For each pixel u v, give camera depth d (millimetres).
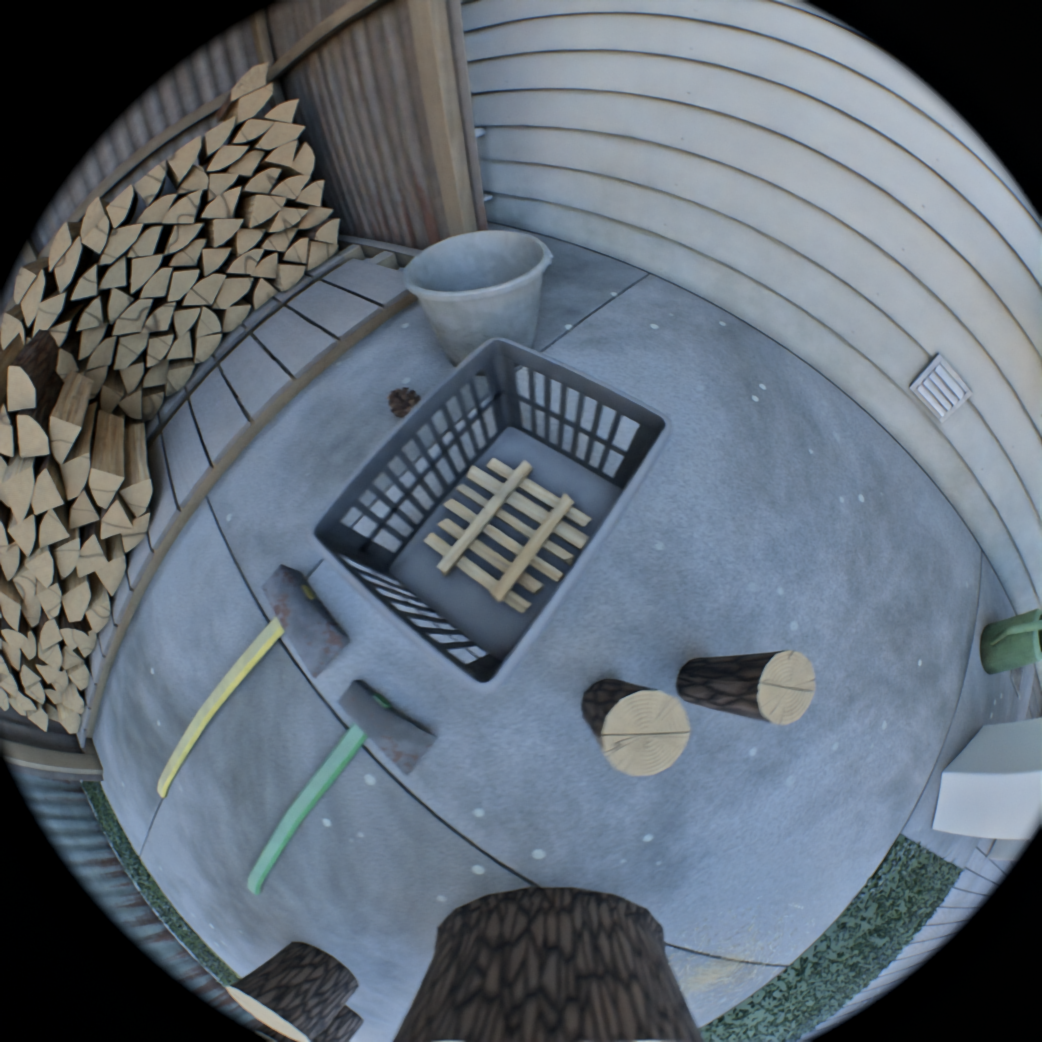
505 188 952
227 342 827
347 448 724
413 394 703
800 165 374
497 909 355
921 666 481
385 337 860
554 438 711
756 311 814
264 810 429
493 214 1098
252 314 875
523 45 354
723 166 513
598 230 932
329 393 793
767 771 458
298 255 856
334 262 952
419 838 438
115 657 517
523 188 918
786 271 648
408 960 300
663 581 600
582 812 459
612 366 783
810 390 766
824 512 636
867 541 606
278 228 702
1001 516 447
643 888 389
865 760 428
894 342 540
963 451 510
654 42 239
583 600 593
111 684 480
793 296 687
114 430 467
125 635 548
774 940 265
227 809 412
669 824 440
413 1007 119
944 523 608
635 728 307
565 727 517
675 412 731
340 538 470
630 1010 108
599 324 843
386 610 376
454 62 282
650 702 316
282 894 338
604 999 134
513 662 355
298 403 790
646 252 900
